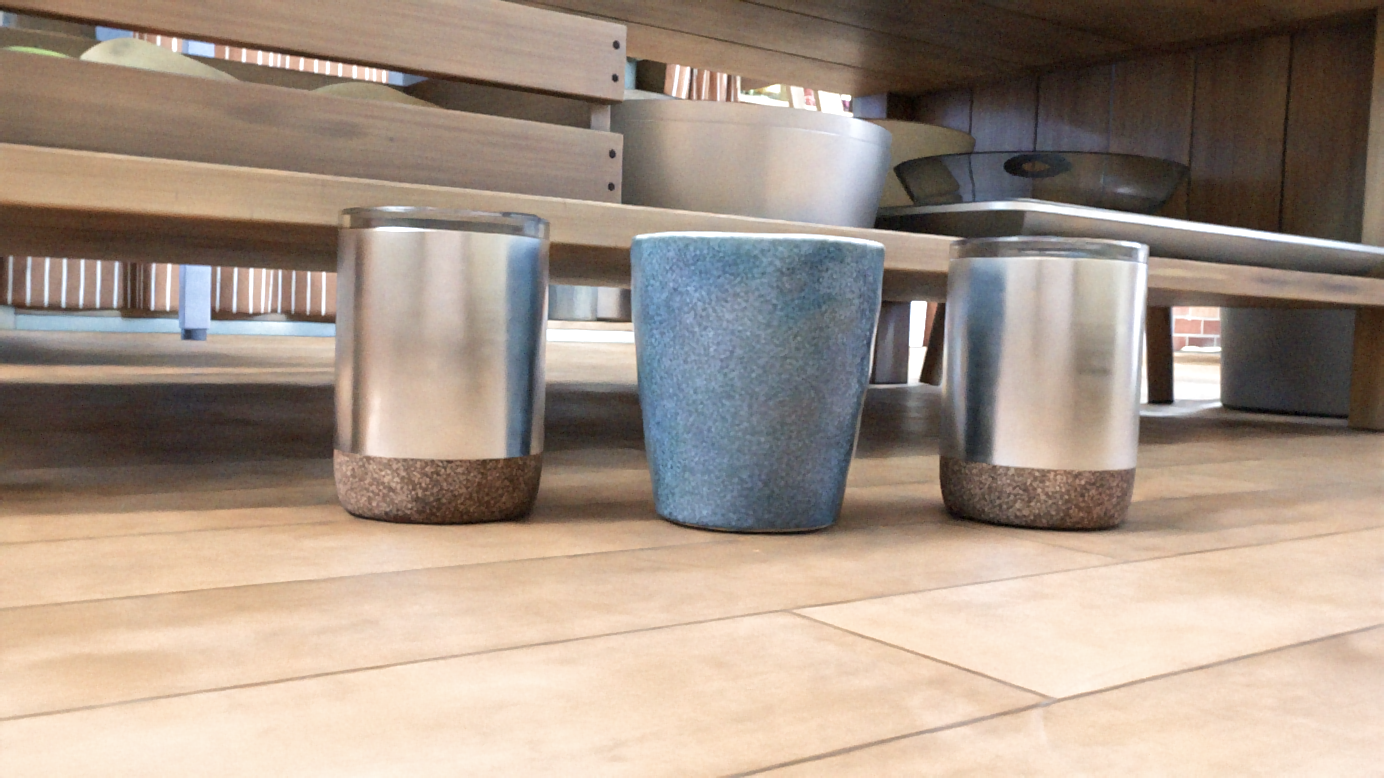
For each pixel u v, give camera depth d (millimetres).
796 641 281
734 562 369
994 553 400
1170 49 1195
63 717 212
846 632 291
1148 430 935
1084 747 216
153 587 309
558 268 805
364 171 506
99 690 227
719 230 576
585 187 567
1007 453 447
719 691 241
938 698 242
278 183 457
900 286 911
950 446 468
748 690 242
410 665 251
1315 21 1069
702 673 253
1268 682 262
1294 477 653
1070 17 1087
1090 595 342
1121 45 1186
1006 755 211
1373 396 1020
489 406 413
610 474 560
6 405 787
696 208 639
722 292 402
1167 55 1218
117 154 452
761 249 398
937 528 445
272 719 215
